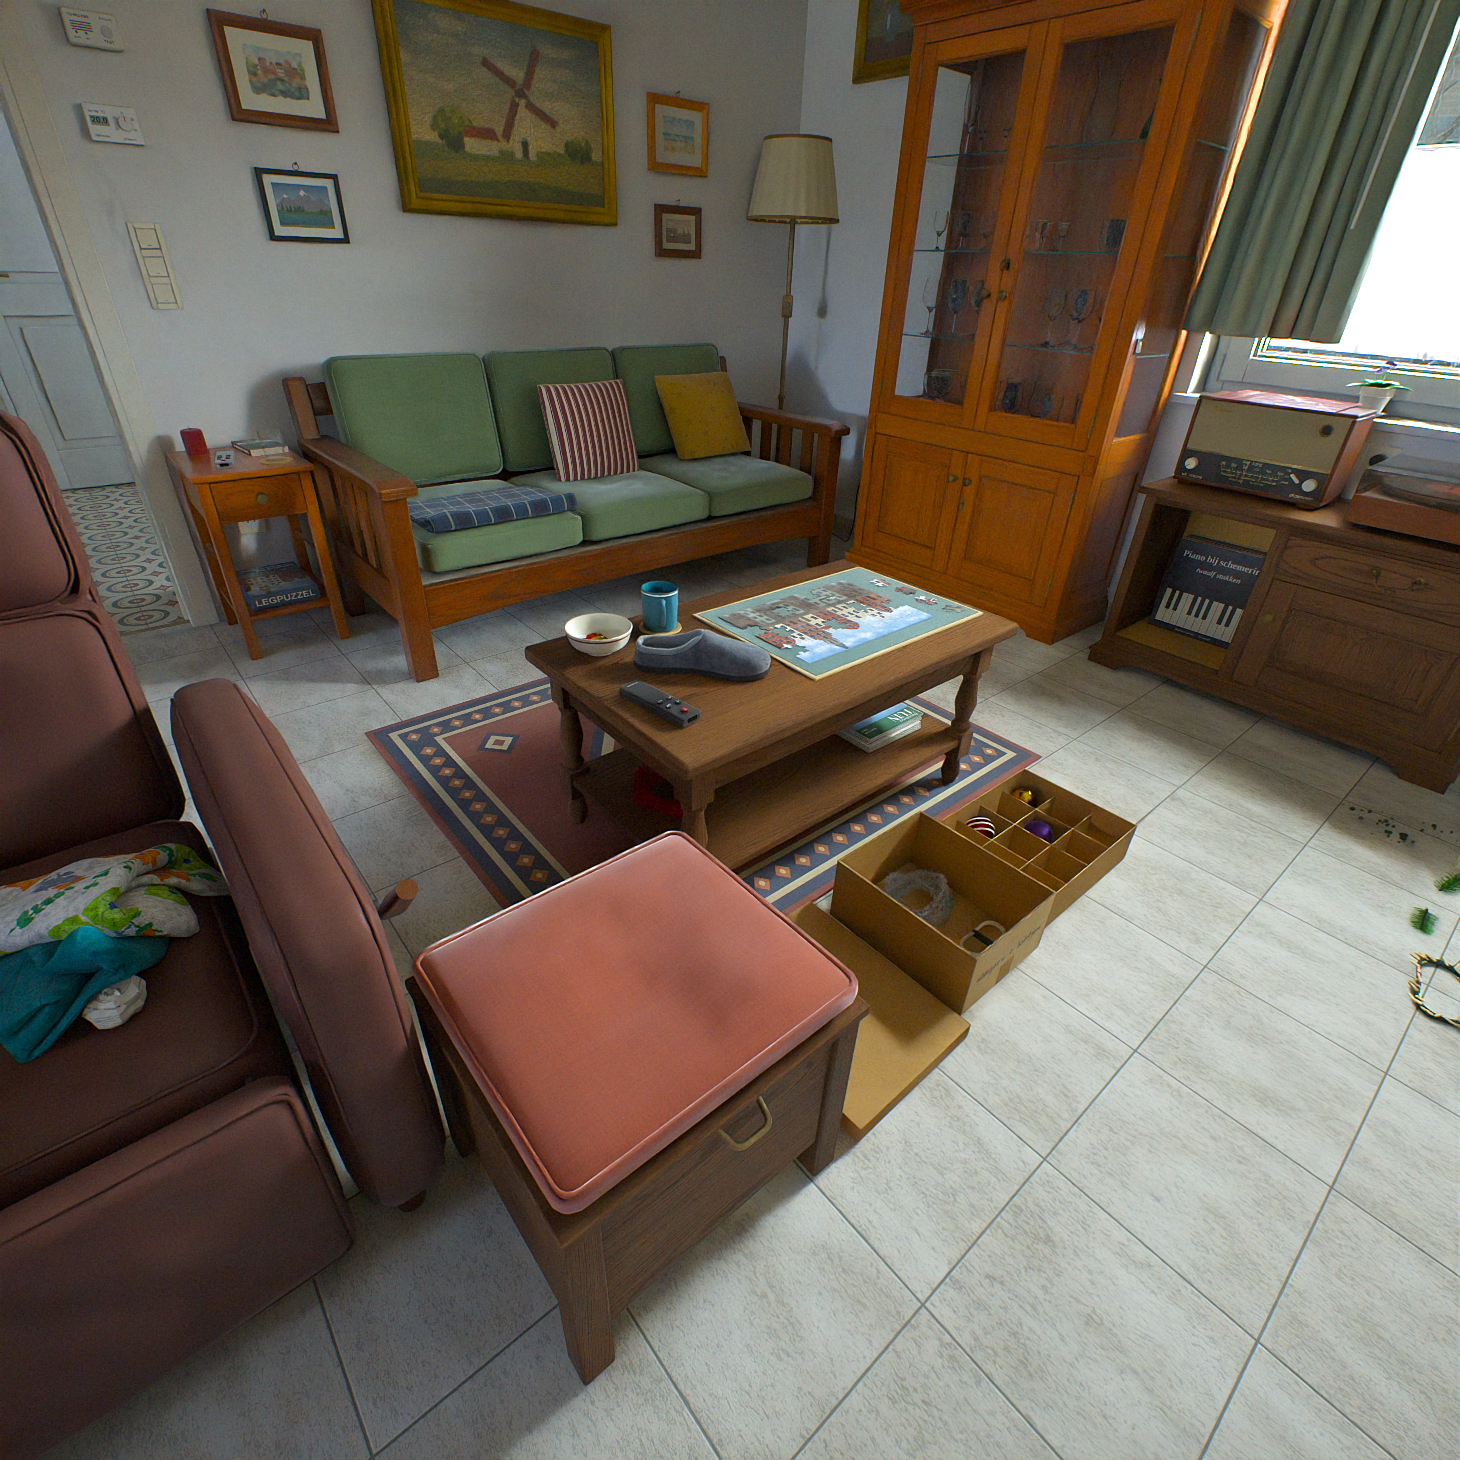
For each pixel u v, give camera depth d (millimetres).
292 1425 873
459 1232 1055
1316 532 2108
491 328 2944
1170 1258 1055
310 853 832
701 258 3391
